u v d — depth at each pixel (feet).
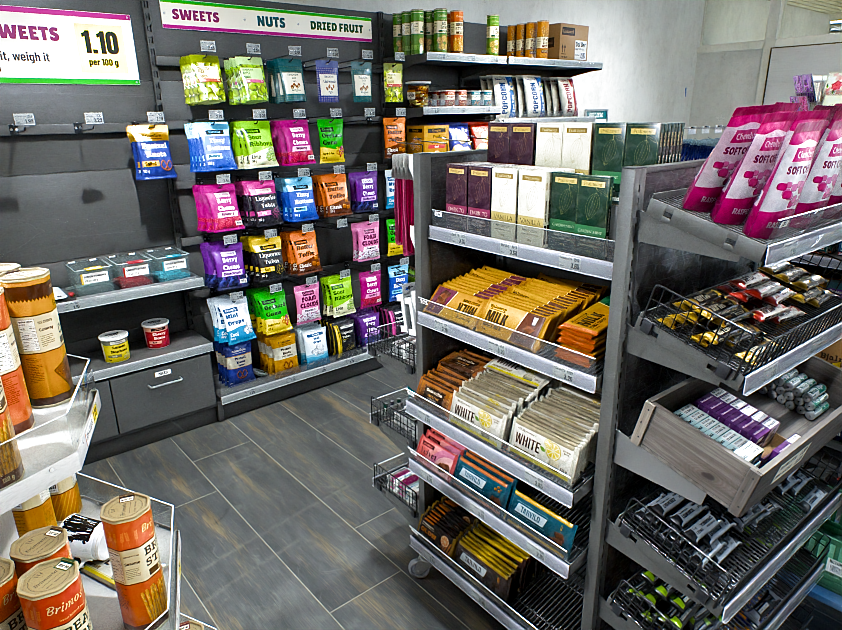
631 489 4.902
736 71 19.112
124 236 9.864
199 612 6.634
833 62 17.072
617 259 4.089
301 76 10.084
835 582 5.861
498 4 13.975
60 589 2.751
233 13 10.114
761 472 3.695
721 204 3.568
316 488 8.789
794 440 4.260
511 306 5.157
